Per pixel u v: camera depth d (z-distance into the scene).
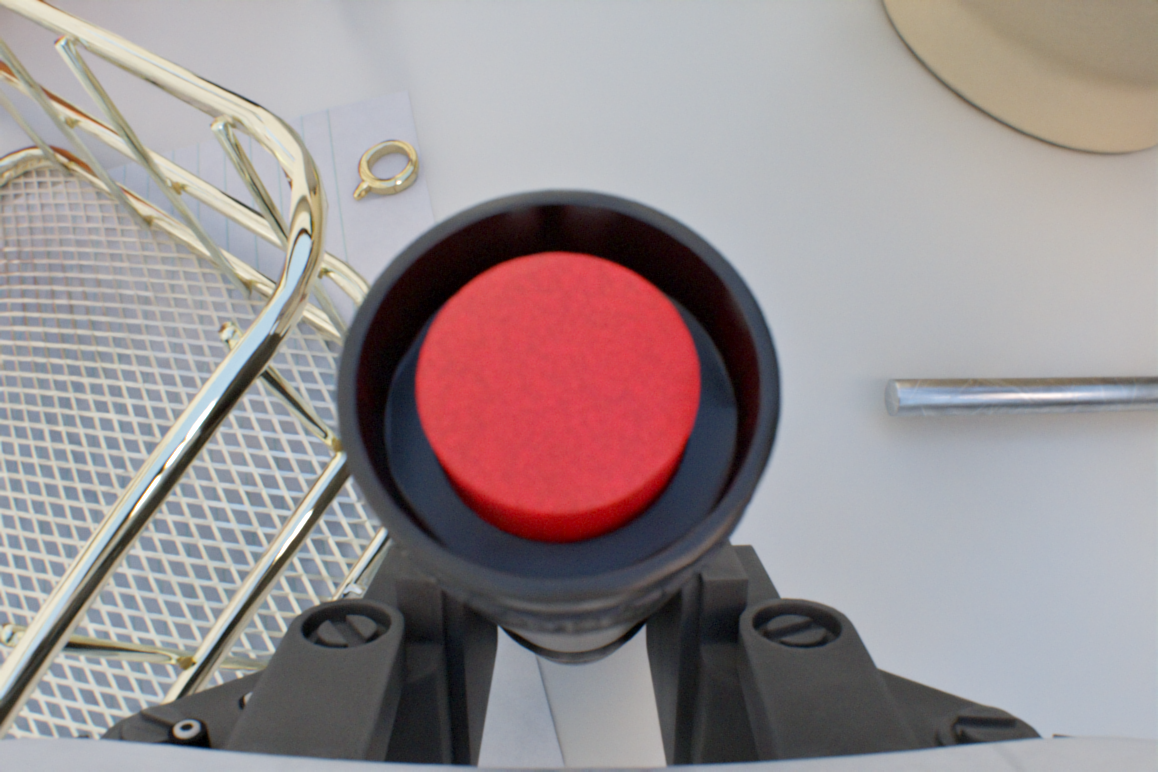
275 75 0.216
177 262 0.188
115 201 0.197
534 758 0.143
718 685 0.076
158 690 0.142
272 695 0.062
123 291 0.181
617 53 0.219
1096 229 0.196
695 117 0.209
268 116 0.094
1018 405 0.161
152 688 0.146
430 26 0.224
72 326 0.174
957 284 0.188
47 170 0.202
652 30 0.223
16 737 0.140
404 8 0.227
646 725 0.146
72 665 0.147
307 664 0.068
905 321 0.183
